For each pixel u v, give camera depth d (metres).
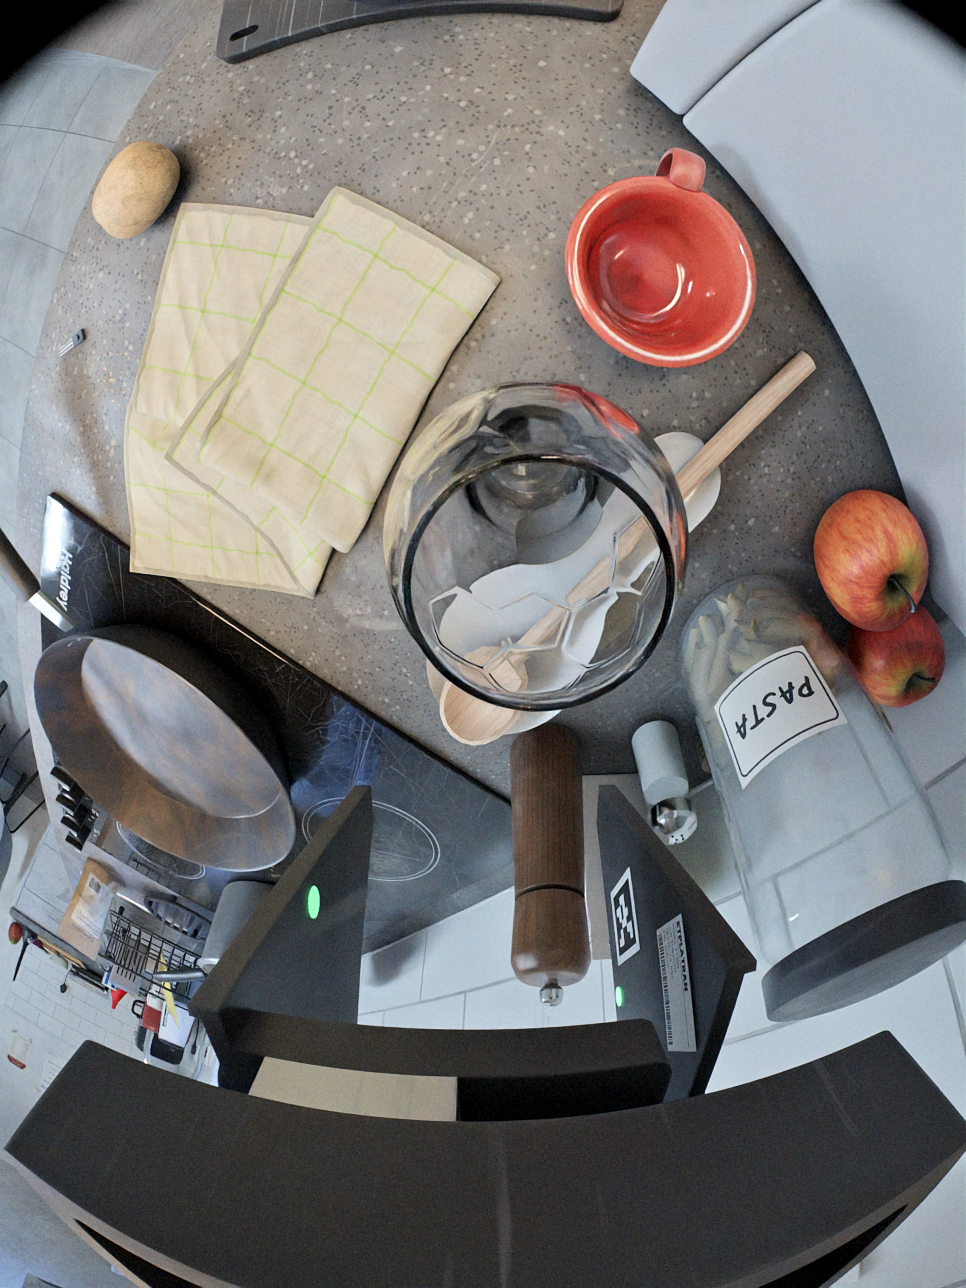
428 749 0.359
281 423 0.177
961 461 0.101
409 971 0.610
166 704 0.315
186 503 0.211
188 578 0.246
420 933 0.630
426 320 0.151
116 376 0.146
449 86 0.067
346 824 0.095
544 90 0.069
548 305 0.151
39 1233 0.572
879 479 0.182
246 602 0.266
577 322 0.156
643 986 0.079
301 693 0.314
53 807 0.483
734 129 0.055
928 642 0.193
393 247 0.128
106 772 0.357
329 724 0.336
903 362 0.096
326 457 0.192
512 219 0.121
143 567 0.231
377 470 0.198
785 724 0.177
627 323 0.149
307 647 0.293
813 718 0.168
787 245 0.099
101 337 0.125
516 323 0.158
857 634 0.232
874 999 0.196
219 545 0.233
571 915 0.249
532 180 0.106
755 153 0.061
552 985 0.237
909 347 0.085
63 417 0.151
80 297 0.101
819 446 0.179
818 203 0.062
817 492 0.198
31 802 2.092
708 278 0.121
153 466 0.187
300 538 0.226
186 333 0.140
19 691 1.501
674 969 0.065
